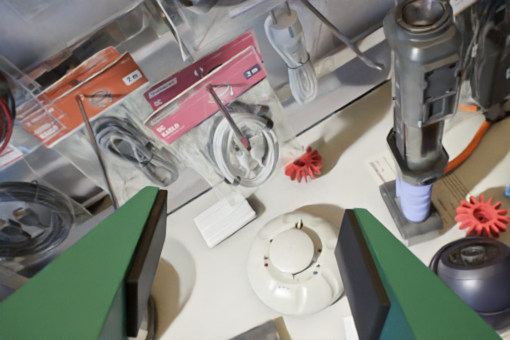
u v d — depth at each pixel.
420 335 0.068
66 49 0.444
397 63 0.329
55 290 0.067
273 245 0.558
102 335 0.062
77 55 0.456
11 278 0.652
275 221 0.595
